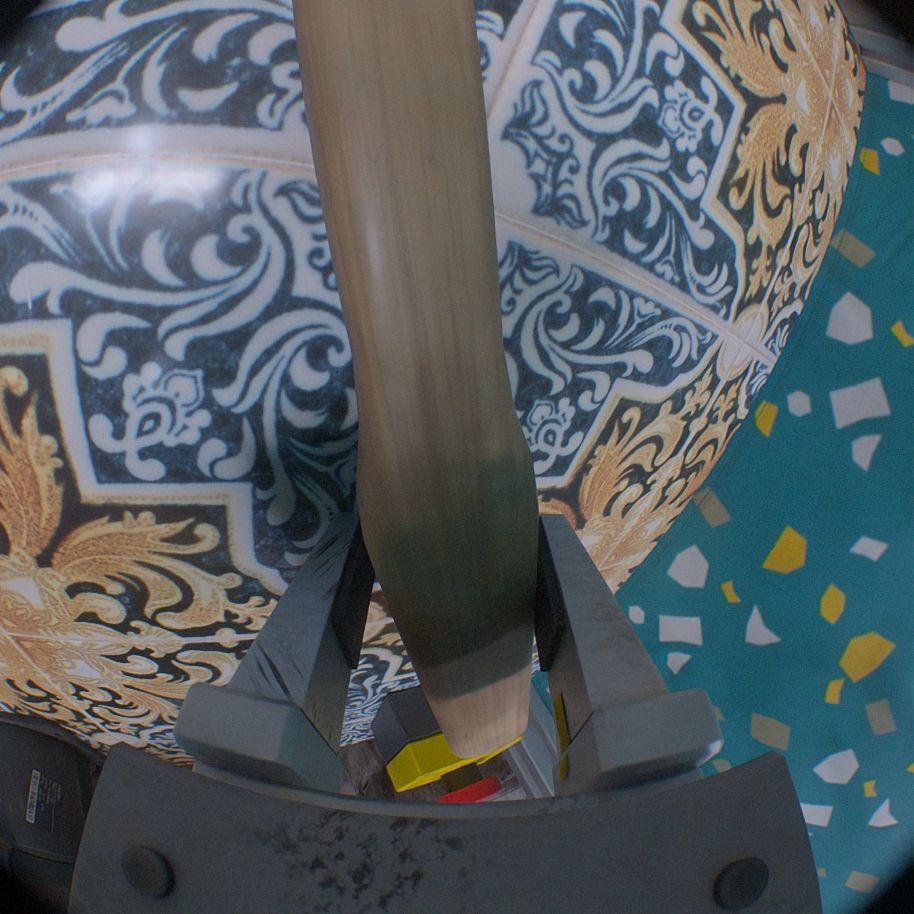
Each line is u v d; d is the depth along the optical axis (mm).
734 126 67
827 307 128
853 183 94
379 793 1403
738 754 150
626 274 88
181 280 51
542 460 120
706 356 126
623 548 202
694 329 113
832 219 110
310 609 67
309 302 64
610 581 229
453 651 76
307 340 69
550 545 85
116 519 70
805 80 56
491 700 95
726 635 177
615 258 84
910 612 85
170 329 55
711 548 192
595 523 165
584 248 79
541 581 82
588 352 100
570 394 107
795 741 122
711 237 91
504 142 58
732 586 178
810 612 136
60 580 69
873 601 105
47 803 65
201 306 56
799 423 149
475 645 77
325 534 87
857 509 120
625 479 152
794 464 151
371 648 155
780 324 139
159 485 71
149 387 59
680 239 87
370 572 95
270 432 77
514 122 56
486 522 61
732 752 154
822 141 77
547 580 77
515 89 51
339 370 75
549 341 92
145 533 76
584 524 161
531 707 297
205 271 53
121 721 124
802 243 111
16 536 56
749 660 161
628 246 83
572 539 86
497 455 56
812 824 87
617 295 92
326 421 81
